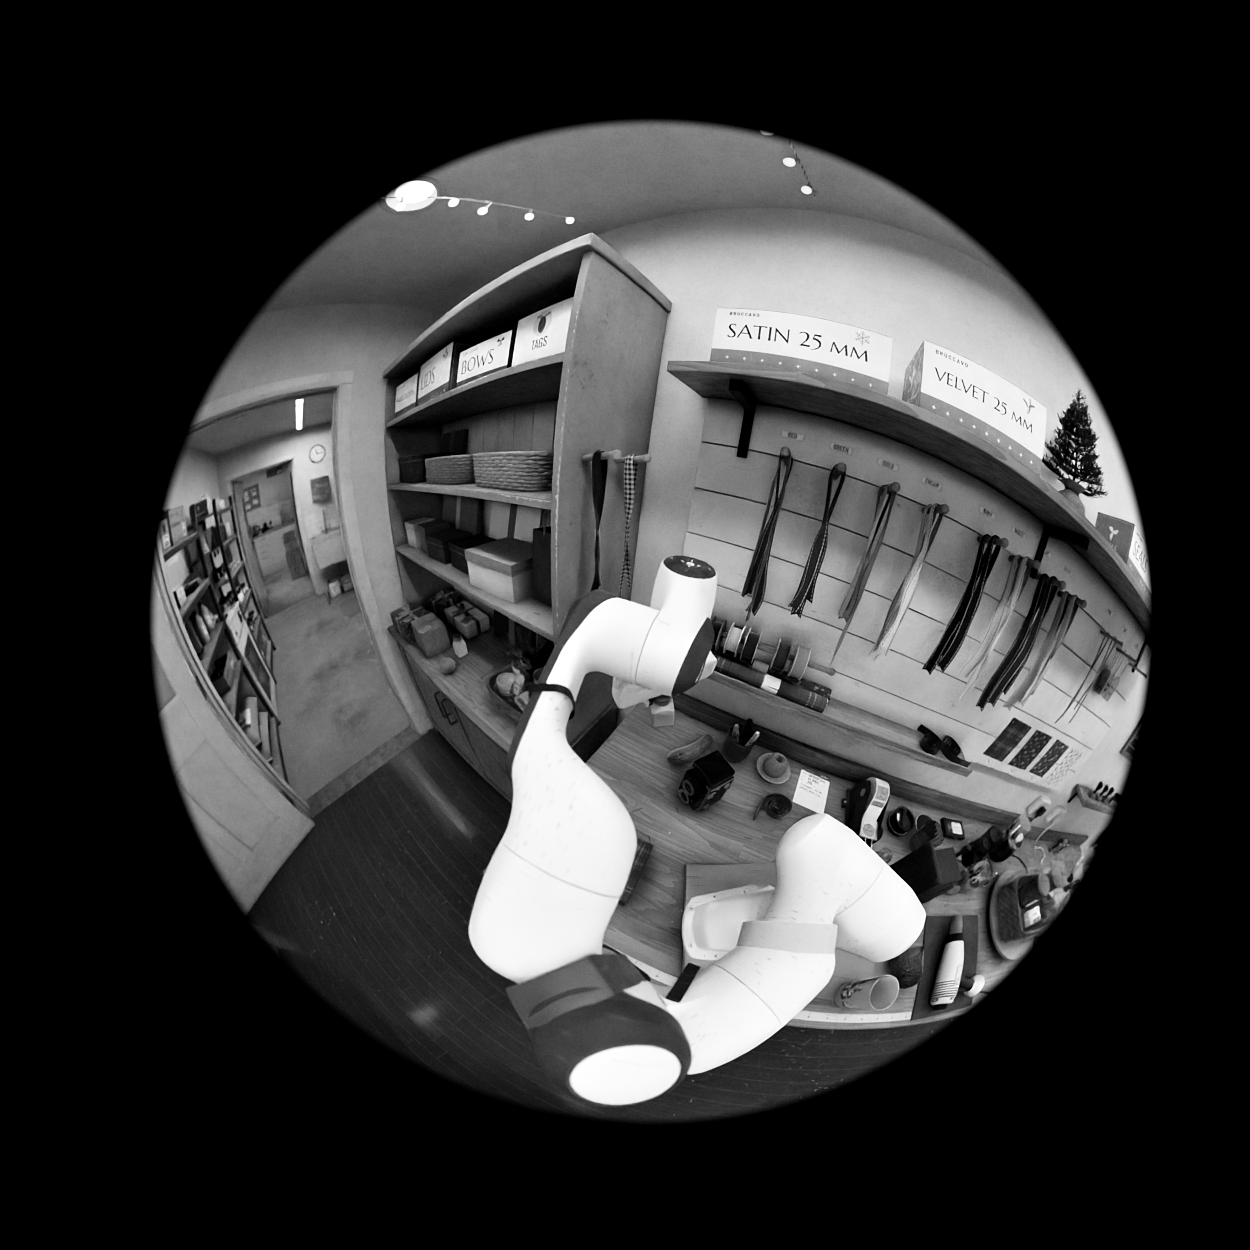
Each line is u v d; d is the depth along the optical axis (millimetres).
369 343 519
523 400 700
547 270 294
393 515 1002
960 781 540
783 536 599
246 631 926
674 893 469
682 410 600
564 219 306
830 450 475
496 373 444
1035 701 338
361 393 632
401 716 1610
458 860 978
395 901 657
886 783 584
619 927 392
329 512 2432
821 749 772
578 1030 59
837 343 276
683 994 125
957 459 305
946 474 361
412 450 952
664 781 726
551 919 128
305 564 3201
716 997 118
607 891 159
